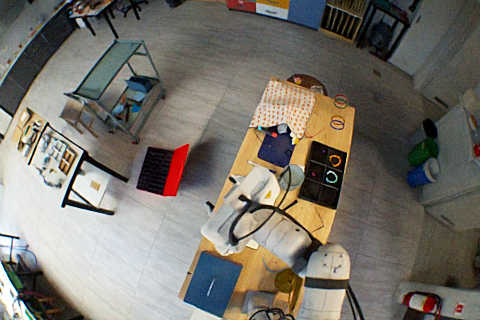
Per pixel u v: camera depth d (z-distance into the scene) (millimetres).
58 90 2460
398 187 1820
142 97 1934
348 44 2538
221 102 2175
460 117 1193
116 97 2275
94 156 2015
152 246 1707
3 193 1837
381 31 2150
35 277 1337
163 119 2130
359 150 1969
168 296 1550
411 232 1643
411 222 1680
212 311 702
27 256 1545
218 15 2770
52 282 1477
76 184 1598
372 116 2107
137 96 1940
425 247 1560
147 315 1469
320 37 2565
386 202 1776
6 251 1499
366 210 1763
